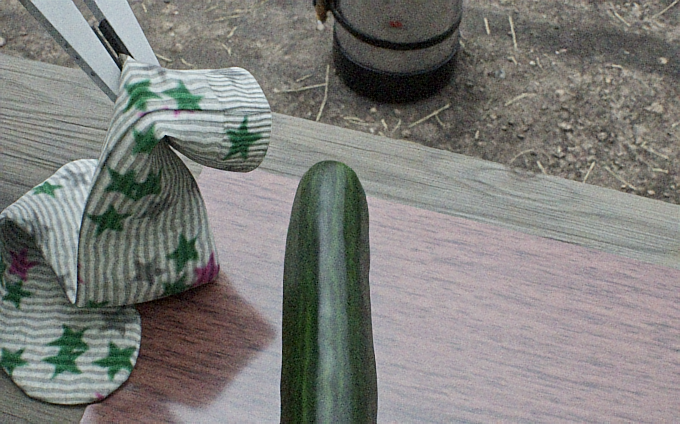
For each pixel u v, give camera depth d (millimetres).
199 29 1735
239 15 1757
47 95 591
